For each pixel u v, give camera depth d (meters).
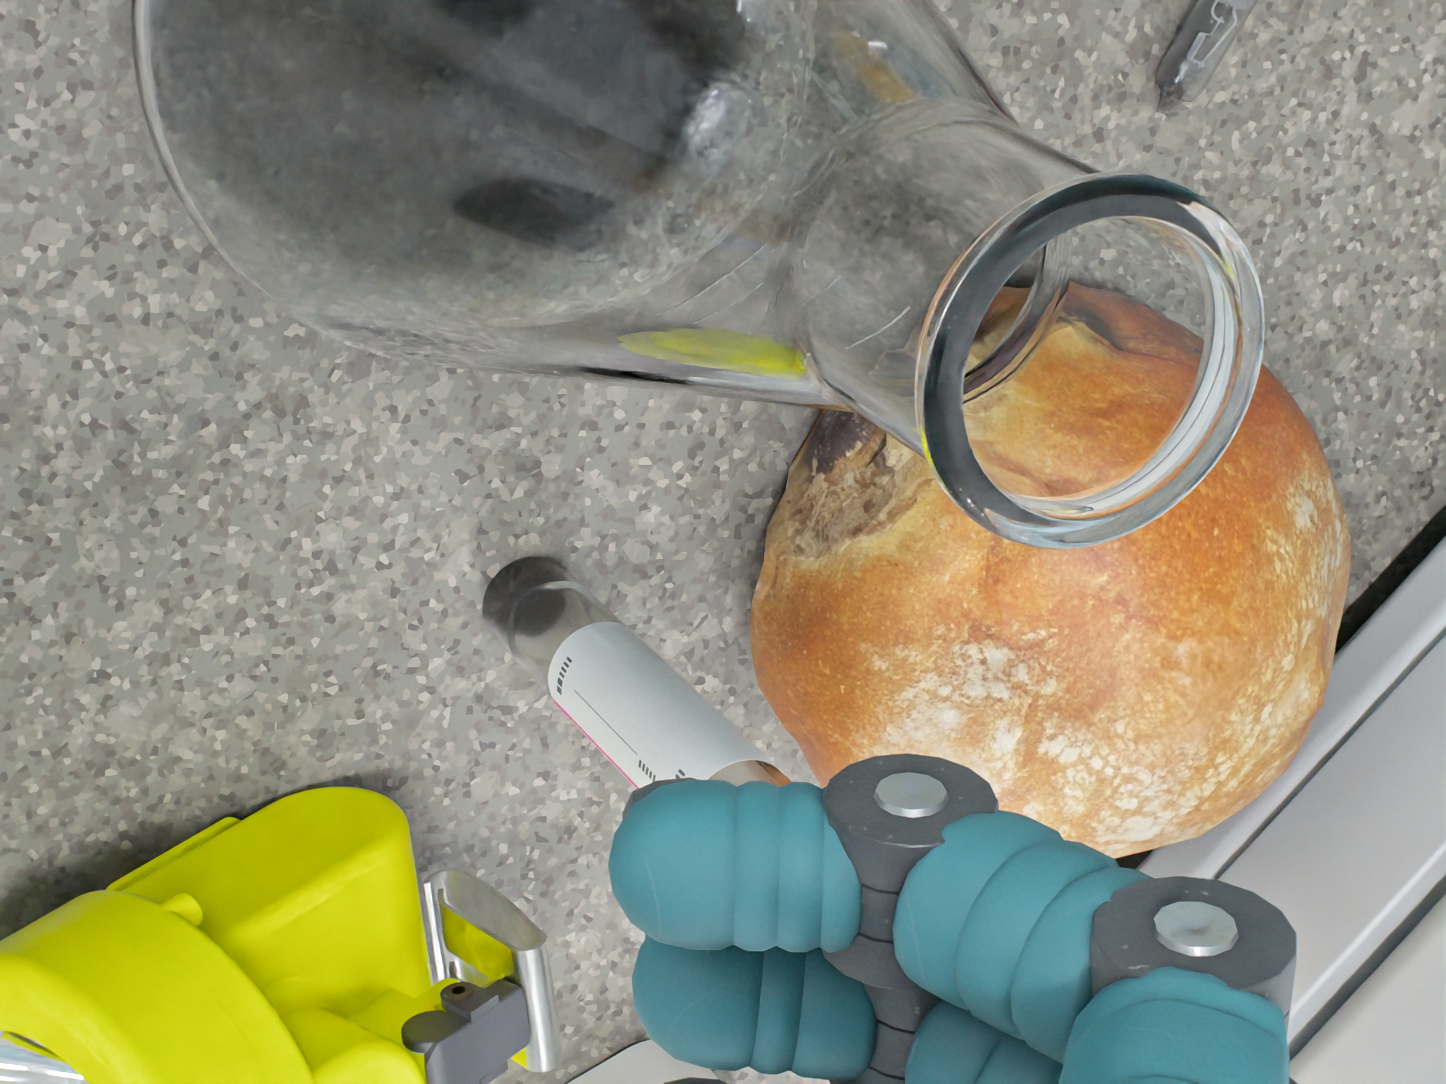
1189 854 0.552
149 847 0.483
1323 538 0.500
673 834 0.206
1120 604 0.474
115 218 0.444
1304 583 0.490
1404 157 0.540
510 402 0.482
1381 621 0.558
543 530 0.493
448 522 0.485
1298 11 0.519
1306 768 0.549
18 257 0.439
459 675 0.496
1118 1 0.503
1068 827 0.490
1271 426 0.492
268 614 0.477
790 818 0.207
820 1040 0.217
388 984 0.480
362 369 0.469
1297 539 0.489
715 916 0.206
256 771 0.487
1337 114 0.530
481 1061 0.470
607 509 0.497
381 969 0.478
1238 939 0.193
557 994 0.528
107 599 0.465
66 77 0.433
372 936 0.474
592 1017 0.533
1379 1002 0.506
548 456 0.488
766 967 0.217
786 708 0.499
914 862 0.204
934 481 0.477
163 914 0.449
